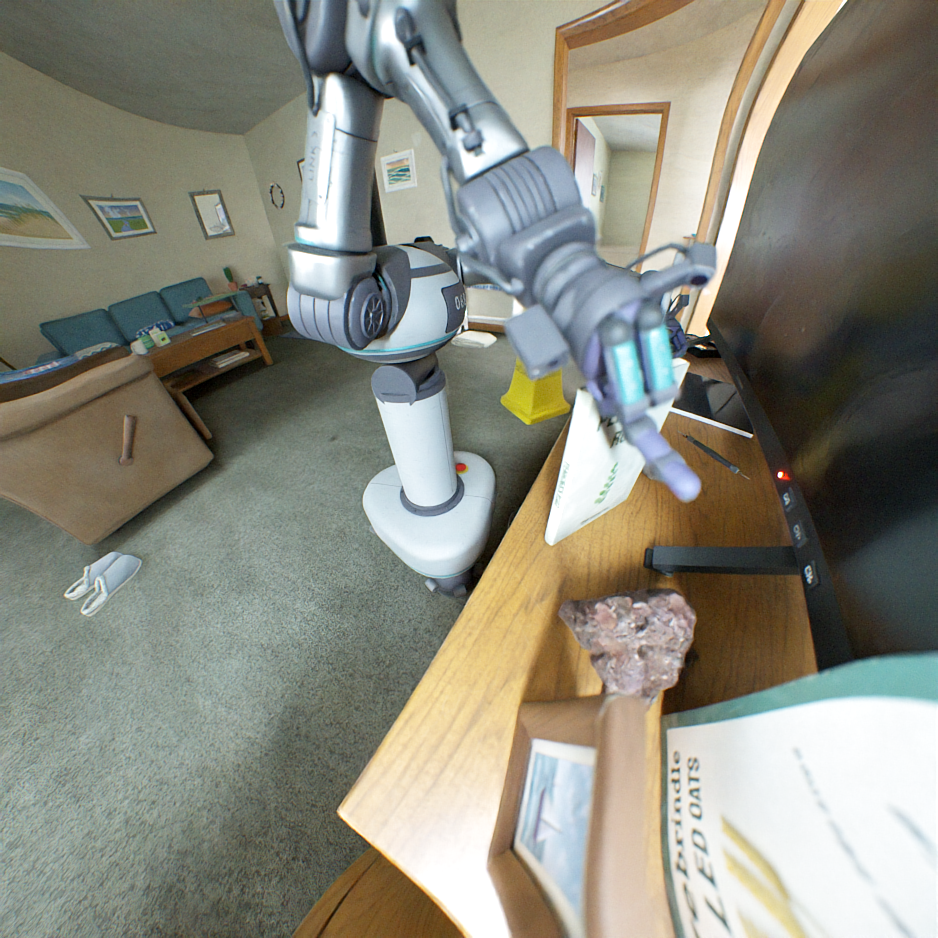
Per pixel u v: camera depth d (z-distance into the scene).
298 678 0.646
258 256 3.358
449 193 0.155
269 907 0.338
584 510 0.297
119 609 0.743
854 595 0.125
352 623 0.759
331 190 0.202
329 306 0.266
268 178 2.829
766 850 0.077
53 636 0.654
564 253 0.119
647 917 0.054
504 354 2.289
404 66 0.117
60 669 0.589
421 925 0.219
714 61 1.520
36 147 1.618
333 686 0.636
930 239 0.130
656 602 0.193
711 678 0.199
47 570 0.834
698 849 0.101
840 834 0.063
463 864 0.127
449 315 0.410
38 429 0.664
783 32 0.926
